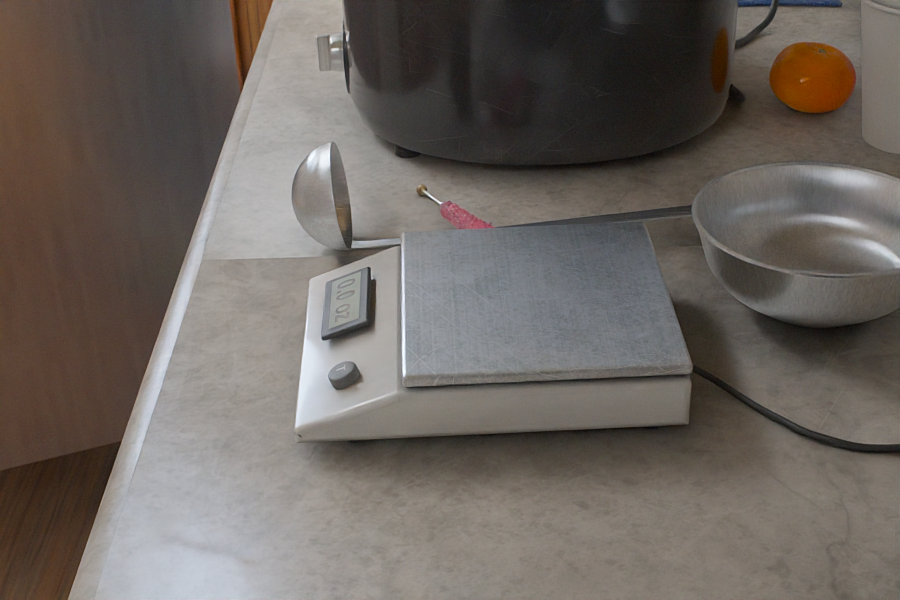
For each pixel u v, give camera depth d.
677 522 0.739
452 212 1.013
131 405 2.106
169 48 1.871
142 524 0.752
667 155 1.134
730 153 1.133
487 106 1.069
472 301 0.845
